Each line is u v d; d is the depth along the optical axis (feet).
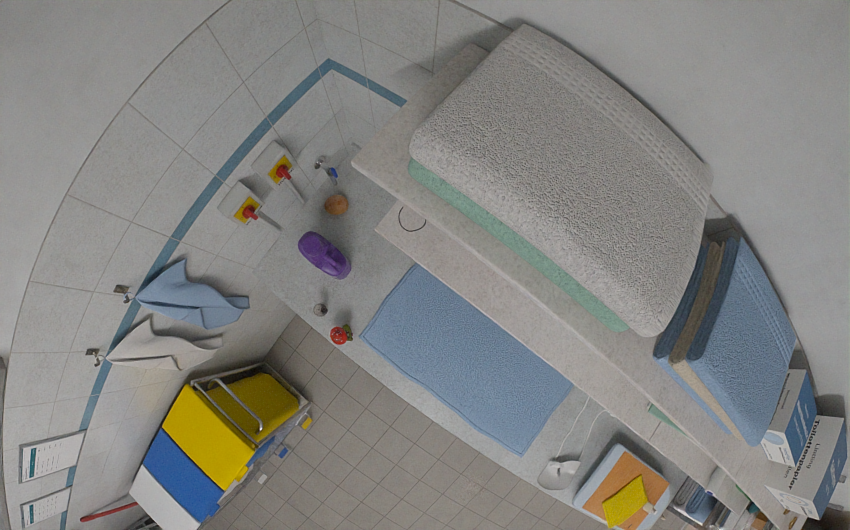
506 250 1.334
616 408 2.276
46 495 1.478
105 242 1.676
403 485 6.381
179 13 1.160
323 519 6.217
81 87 0.925
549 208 0.961
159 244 2.244
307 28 2.082
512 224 1.041
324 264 3.605
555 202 0.963
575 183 0.973
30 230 1.019
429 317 3.956
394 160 1.392
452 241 2.481
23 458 1.149
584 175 0.978
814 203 0.600
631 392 2.293
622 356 1.263
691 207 0.968
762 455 1.117
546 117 1.008
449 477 6.407
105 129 1.237
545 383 3.826
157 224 2.103
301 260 4.071
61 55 0.687
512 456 3.697
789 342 0.921
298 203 4.024
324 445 6.518
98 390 2.209
